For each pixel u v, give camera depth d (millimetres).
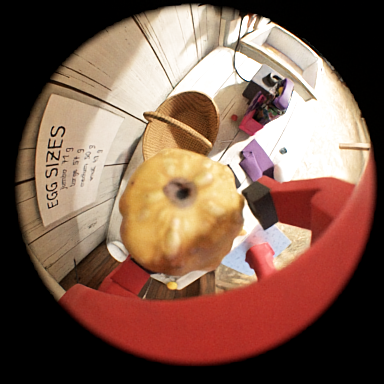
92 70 80
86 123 145
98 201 369
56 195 135
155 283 606
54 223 152
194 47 226
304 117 306
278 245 551
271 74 188
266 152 366
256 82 220
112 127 227
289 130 333
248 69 289
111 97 179
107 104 185
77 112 108
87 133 163
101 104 167
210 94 337
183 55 237
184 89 339
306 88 265
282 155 360
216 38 225
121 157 385
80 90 93
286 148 352
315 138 997
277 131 343
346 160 920
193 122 359
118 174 429
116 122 229
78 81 72
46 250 103
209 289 770
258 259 468
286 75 296
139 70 179
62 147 114
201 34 171
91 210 341
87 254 390
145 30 72
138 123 353
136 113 307
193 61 303
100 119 175
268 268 385
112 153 322
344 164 952
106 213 476
